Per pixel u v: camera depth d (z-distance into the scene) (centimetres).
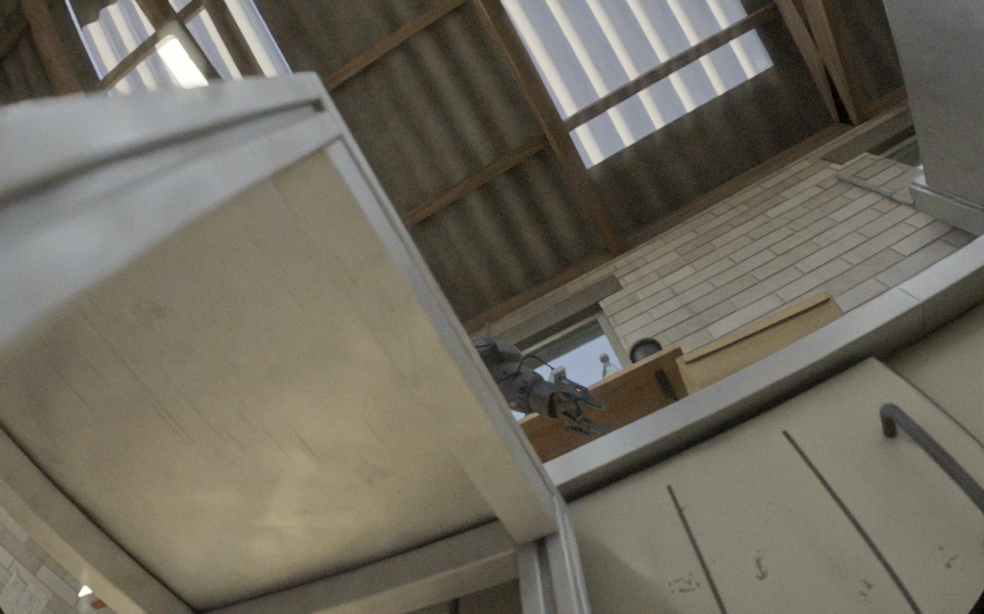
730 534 36.7
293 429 38.0
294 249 32.0
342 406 37.2
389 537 43.2
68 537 38.9
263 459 39.2
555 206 263.1
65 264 8.7
